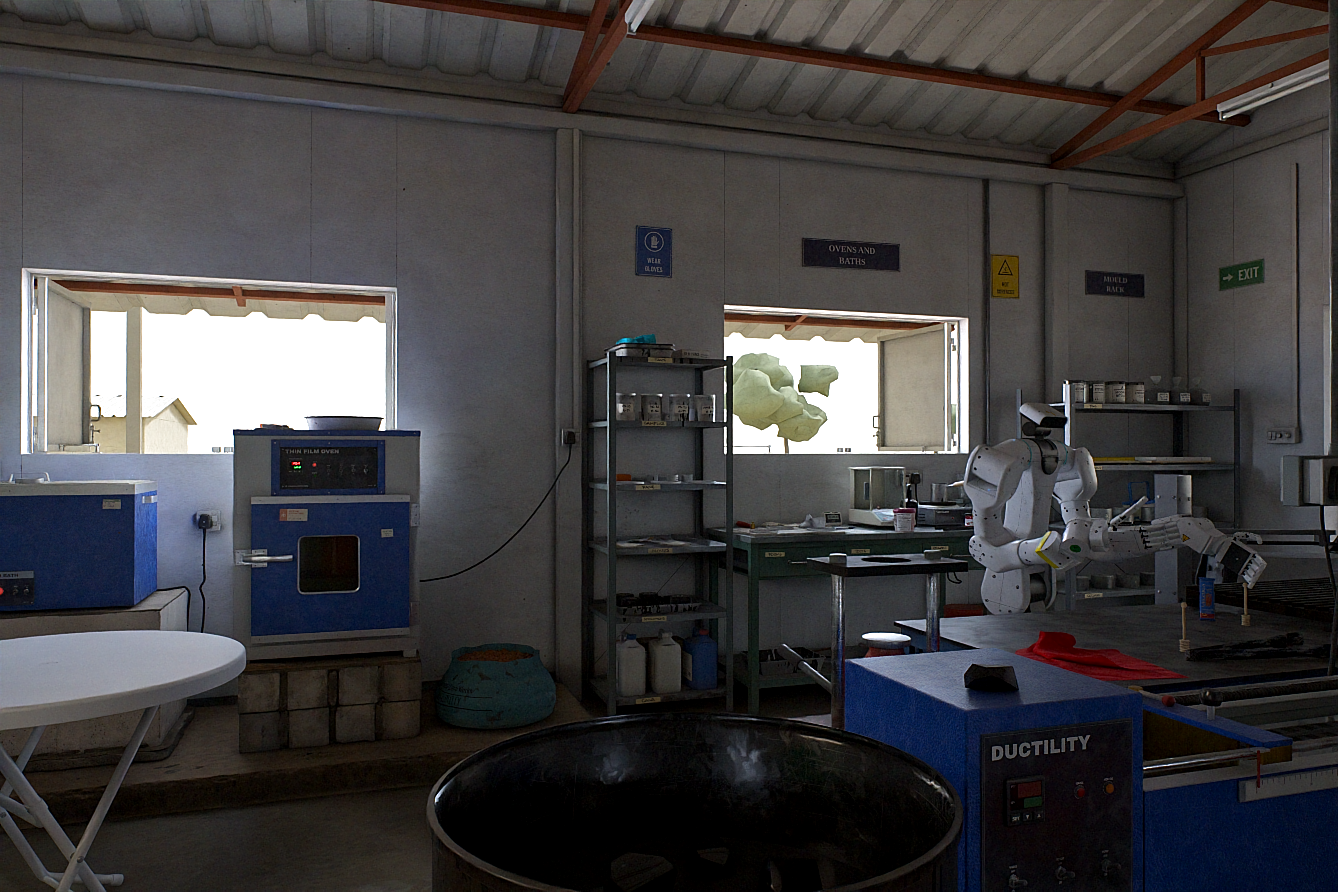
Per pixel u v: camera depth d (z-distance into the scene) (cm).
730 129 507.8
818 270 524.0
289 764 346.3
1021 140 562.4
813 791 128.2
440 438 458.5
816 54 463.9
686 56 461.7
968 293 555.0
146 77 412.0
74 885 272.2
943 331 574.8
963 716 113.6
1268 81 434.7
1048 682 127.0
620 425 439.2
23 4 394.9
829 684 207.3
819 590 523.0
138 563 363.5
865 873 121.9
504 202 469.1
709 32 449.9
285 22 417.3
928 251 546.6
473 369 463.8
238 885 272.1
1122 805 120.1
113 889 269.7
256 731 360.3
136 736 228.3
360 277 447.3
